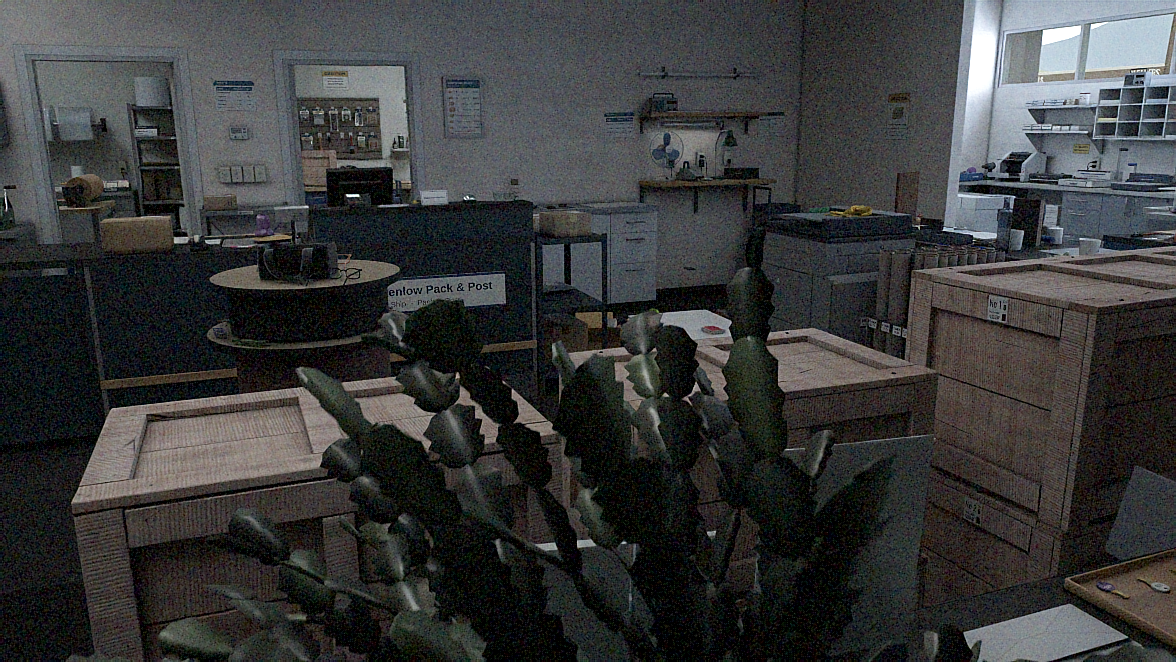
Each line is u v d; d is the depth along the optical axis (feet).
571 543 1.301
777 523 1.045
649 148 24.730
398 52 21.830
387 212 14.911
